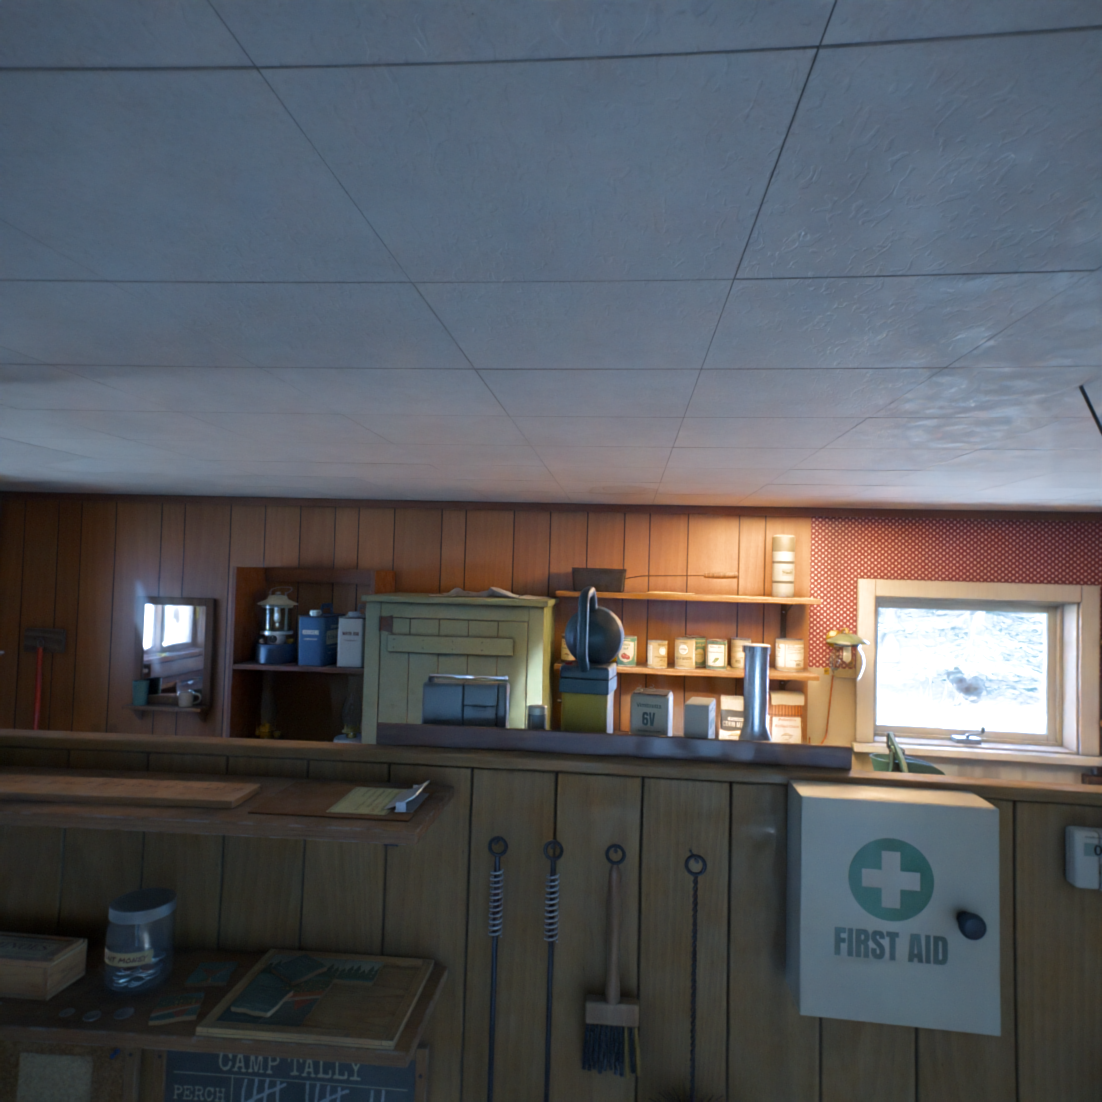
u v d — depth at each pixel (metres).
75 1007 1.094
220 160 0.563
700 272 0.734
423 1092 1.201
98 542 3.319
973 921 1.028
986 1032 1.053
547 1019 1.161
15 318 0.952
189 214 0.651
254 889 1.252
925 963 1.063
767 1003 1.170
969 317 0.845
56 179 0.603
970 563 2.969
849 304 0.811
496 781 1.218
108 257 0.750
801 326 0.883
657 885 1.189
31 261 0.770
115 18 0.426
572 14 0.407
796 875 1.107
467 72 0.456
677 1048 1.181
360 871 1.236
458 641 2.709
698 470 2.072
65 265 0.776
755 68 0.446
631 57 0.439
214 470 2.386
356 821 1.039
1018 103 0.476
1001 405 1.251
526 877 1.209
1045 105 0.478
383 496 3.062
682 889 1.185
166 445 1.915
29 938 1.189
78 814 1.052
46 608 3.334
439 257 0.717
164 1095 1.246
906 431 1.477
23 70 0.475
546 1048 1.160
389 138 0.526
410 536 3.187
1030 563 2.948
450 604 2.727
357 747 1.253
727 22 0.411
